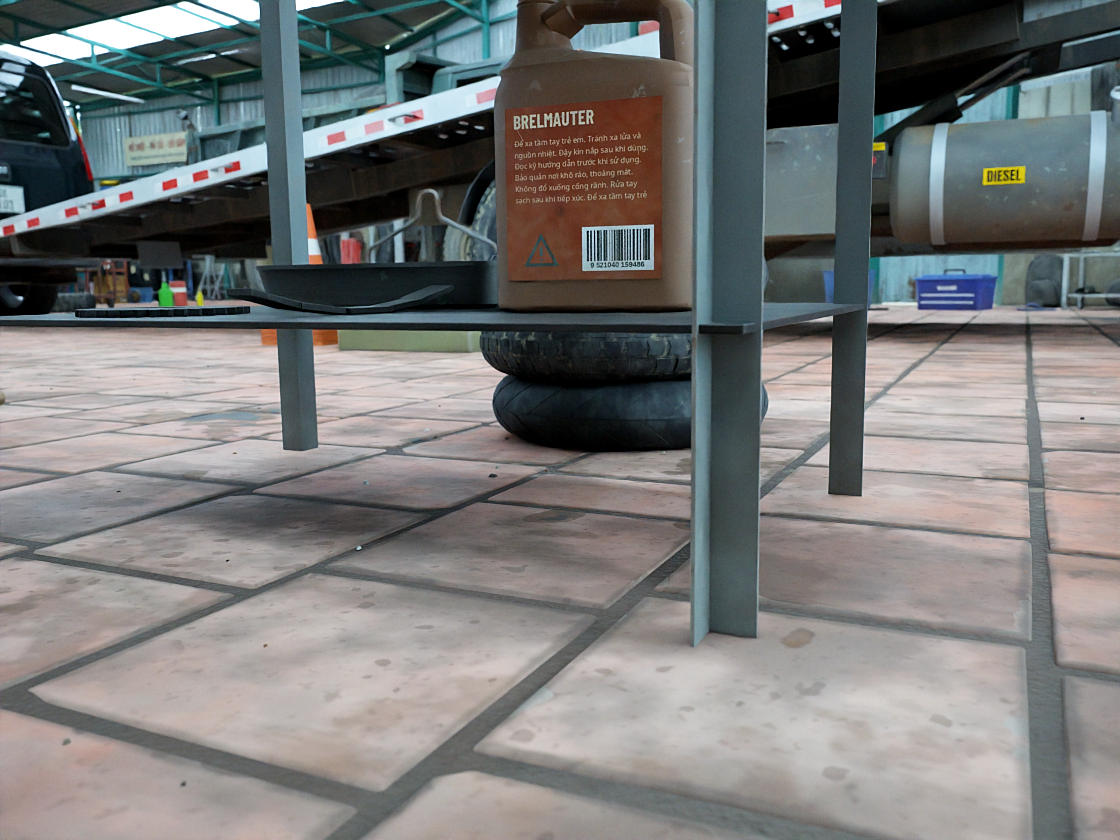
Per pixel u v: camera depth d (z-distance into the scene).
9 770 0.471
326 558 0.834
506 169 0.838
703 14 0.568
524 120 0.825
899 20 3.663
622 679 0.568
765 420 1.601
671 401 1.294
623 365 1.277
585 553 0.832
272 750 0.488
